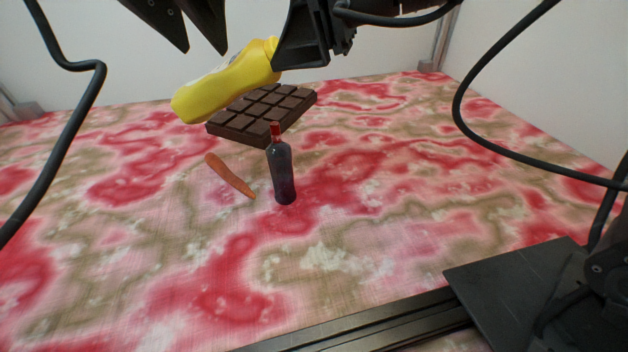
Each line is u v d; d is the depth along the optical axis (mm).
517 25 180
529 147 574
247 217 433
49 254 384
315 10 243
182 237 404
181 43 321
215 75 315
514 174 507
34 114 684
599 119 515
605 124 508
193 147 587
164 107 737
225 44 288
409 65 920
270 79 325
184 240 400
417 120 668
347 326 271
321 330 268
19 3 570
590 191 471
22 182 504
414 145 584
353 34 299
